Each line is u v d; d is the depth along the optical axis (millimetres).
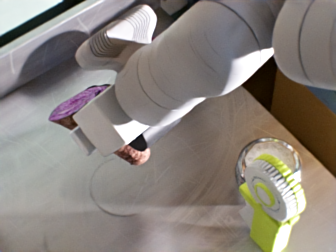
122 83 753
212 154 1044
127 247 971
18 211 1000
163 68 675
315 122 1324
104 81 1113
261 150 1005
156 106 731
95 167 1035
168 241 975
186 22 605
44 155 1046
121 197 1010
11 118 1080
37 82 1114
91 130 814
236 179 1008
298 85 1301
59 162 1040
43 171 1033
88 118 802
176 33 612
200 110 1084
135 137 794
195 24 598
